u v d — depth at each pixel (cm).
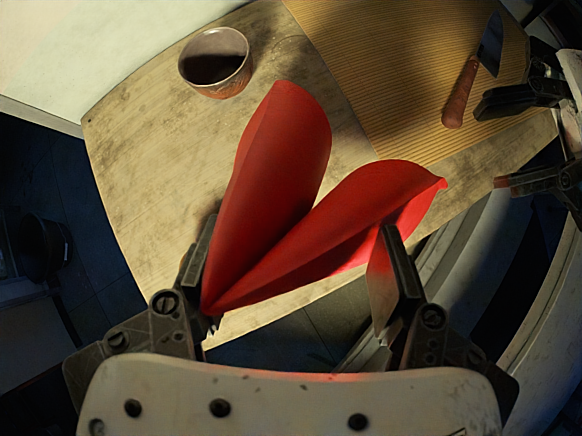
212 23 30.0
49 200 114.1
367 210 11.1
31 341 78.2
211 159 30.0
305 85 29.2
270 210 9.2
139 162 30.6
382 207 12.0
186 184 30.2
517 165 27.4
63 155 113.2
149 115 30.5
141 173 30.6
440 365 6.2
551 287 28.6
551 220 95.9
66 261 106.5
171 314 7.5
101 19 19.1
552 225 95.8
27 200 116.1
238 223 7.7
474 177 27.9
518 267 97.7
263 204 8.9
